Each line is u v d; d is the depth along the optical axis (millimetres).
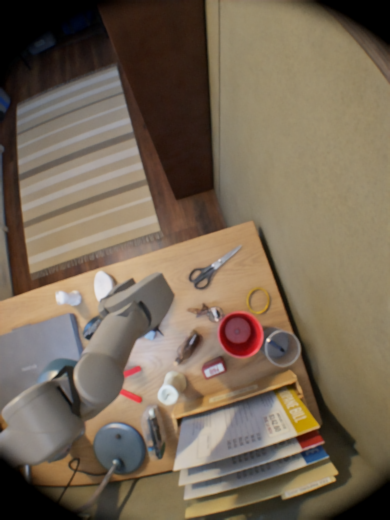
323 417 664
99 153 1611
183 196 1510
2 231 1494
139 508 484
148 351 667
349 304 366
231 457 445
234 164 813
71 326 659
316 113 294
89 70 1763
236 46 451
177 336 670
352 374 416
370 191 249
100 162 1598
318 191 357
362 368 374
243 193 818
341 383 476
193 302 684
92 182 1576
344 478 408
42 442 208
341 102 243
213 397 609
